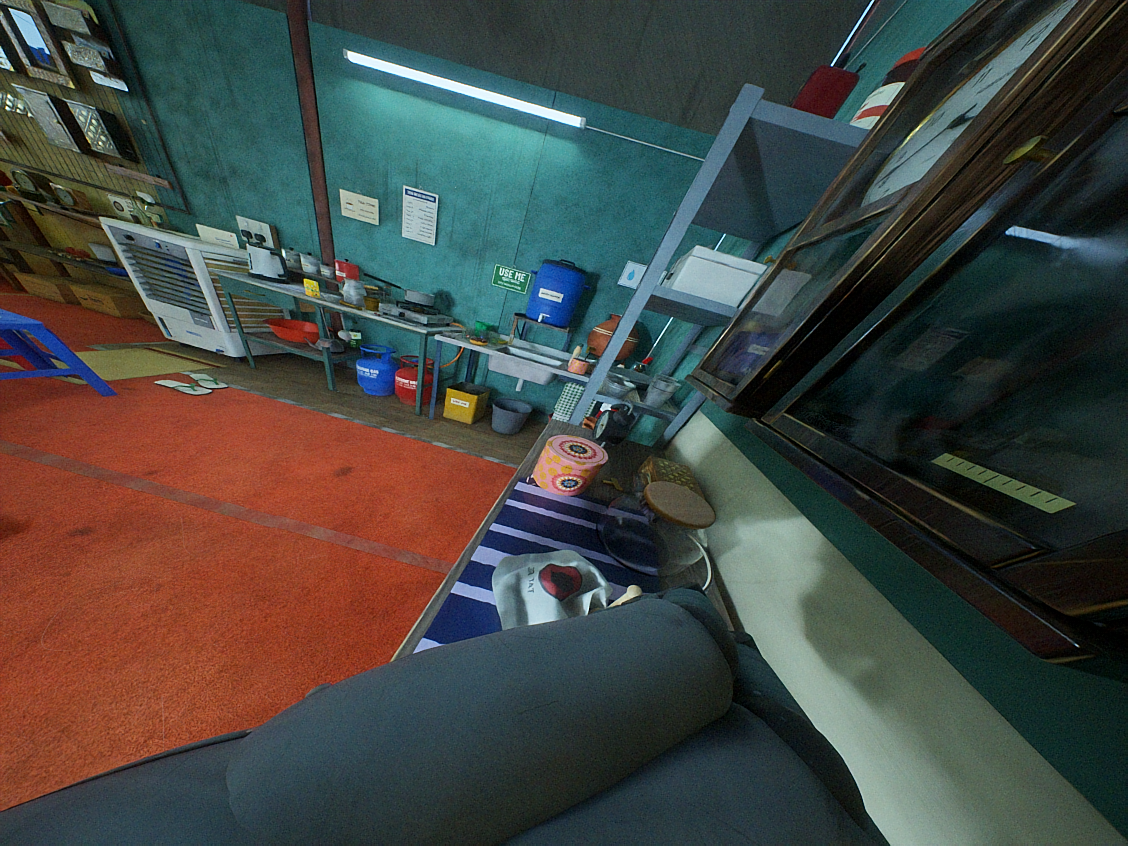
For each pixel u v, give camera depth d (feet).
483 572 0.977
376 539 3.245
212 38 4.330
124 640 2.015
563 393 5.050
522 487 1.473
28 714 1.648
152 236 4.745
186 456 3.614
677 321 4.930
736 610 1.136
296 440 4.441
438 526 3.639
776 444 0.854
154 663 1.953
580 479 1.423
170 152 5.334
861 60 2.704
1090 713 0.433
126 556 2.474
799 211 2.049
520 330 6.263
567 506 1.425
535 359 5.992
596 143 4.317
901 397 0.840
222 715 1.826
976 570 0.393
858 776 0.641
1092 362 0.557
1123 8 0.581
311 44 4.195
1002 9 0.834
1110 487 0.481
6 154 5.848
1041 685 0.478
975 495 0.623
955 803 0.520
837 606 0.830
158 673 1.917
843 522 0.885
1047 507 0.530
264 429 4.482
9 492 2.697
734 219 2.439
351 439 4.830
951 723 0.563
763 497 1.282
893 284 0.903
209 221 5.974
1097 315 0.577
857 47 2.986
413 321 5.440
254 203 5.619
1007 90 0.675
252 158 5.173
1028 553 0.363
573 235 5.060
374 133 4.679
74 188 6.031
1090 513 0.487
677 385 2.487
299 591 2.573
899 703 0.636
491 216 5.095
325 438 4.673
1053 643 0.317
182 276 5.420
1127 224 0.571
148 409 4.214
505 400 6.662
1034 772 0.469
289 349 5.754
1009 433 0.617
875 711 0.664
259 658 2.109
